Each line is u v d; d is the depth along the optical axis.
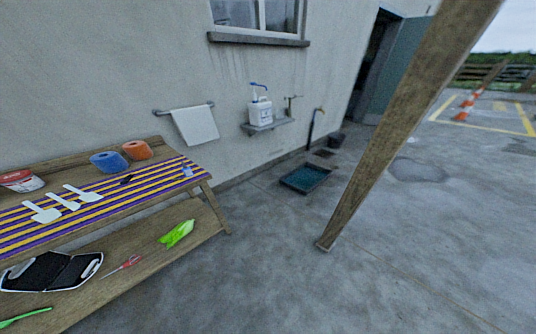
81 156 0.897
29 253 0.526
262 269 1.191
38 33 0.646
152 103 1.009
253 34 1.219
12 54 0.634
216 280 1.132
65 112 0.800
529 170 2.240
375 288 1.093
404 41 2.637
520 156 2.558
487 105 5.301
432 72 0.384
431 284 1.113
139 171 0.872
